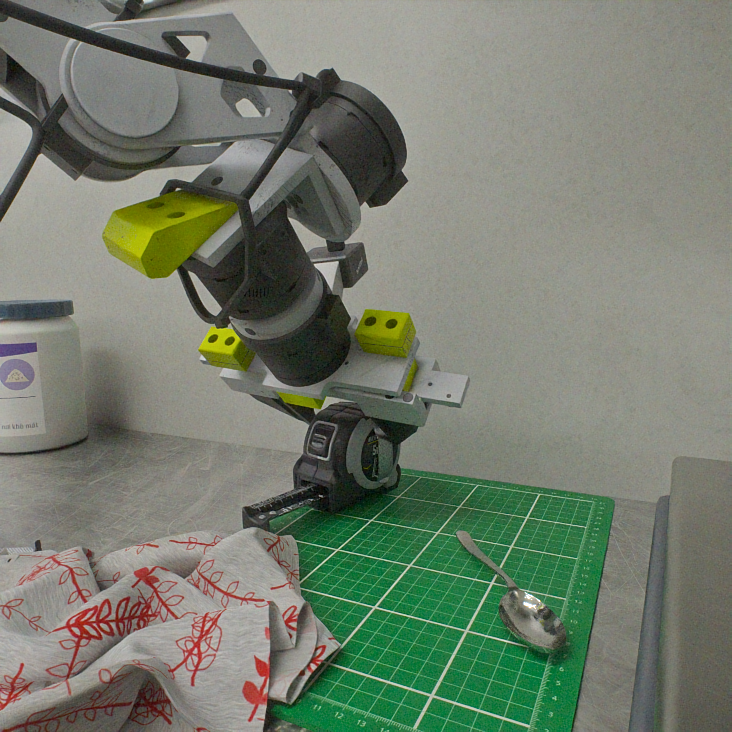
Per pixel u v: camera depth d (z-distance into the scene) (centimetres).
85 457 59.5
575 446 48.4
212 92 25.9
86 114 23.5
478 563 35.9
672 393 44.7
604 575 35.0
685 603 14.0
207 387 64.8
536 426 49.6
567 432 48.5
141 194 64.9
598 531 40.0
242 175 29.6
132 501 47.7
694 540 17.3
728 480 22.1
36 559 33.5
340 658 27.2
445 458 53.7
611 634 29.3
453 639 28.5
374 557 36.8
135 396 70.0
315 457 43.5
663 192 43.0
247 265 27.2
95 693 20.7
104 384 72.0
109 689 21.2
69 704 20.3
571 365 47.6
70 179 69.4
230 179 29.7
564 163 45.6
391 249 53.0
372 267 54.0
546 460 49.6
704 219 42.1
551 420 49.0
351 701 24.5
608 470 47.6
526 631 28.6
